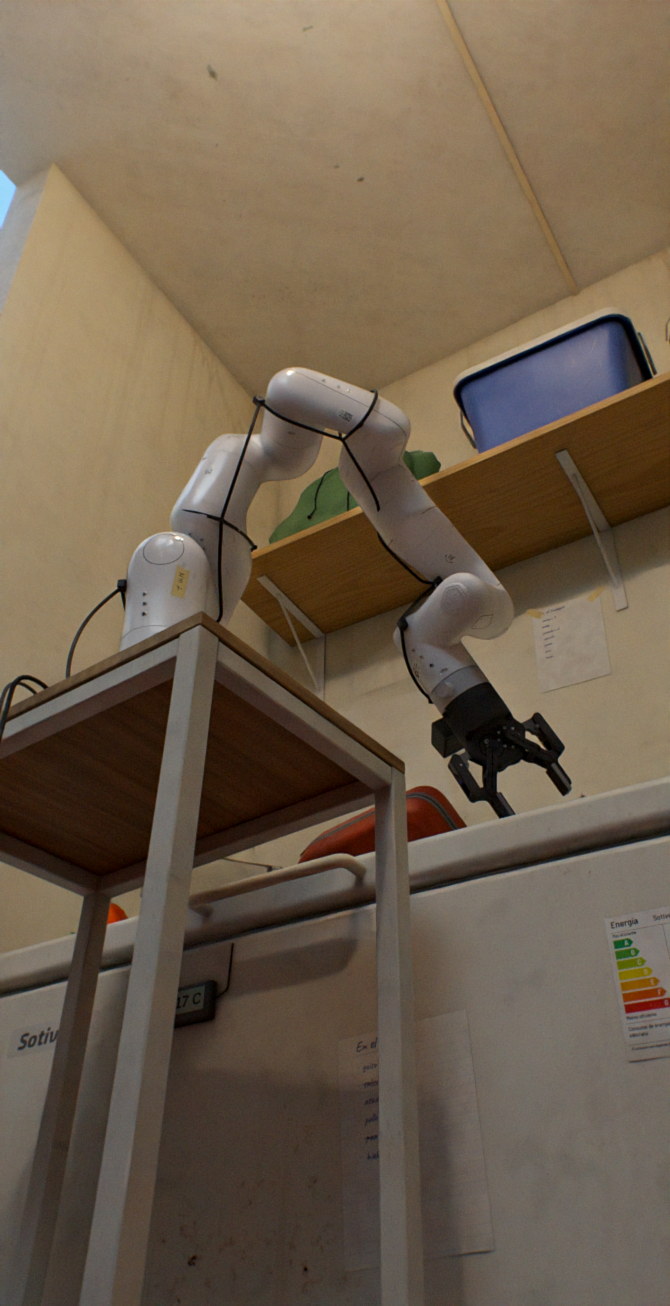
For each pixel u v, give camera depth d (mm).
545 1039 958
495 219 2514
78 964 1185
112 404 2291
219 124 2339
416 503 1325
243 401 2890
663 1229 831
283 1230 996
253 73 2255
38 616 1849
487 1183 919
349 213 2502
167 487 2380
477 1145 940
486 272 2626
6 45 2222
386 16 2167
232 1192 1045
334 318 2732
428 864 1122
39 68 2254
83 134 2361
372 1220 955
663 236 2552
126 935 1307
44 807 1112
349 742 990
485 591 1253
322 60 2233
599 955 973
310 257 2594
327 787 1079
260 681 901
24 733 950
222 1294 995
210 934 1246
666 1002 919
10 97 2302
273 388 1315
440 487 2077
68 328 2238
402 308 2708
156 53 2226
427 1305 894
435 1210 930
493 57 2229
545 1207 884
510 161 2391
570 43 2209
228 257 2596
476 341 2789
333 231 2539
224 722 979
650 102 2303
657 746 1837
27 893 1624
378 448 1316
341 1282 942
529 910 1035
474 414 2178
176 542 1200
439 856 1120
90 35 2202
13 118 2337
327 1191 992
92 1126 1181
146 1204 607
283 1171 1027
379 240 2557
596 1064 923
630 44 2212
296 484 2883
